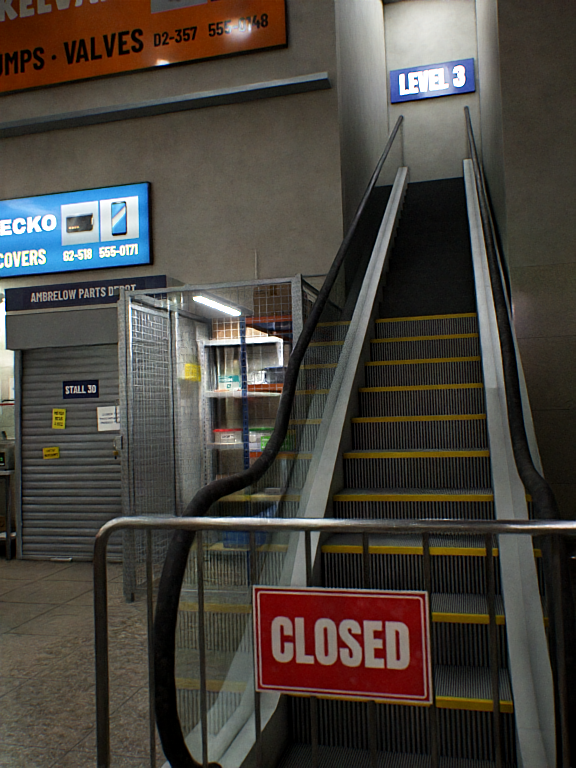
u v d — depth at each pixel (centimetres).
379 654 151.0
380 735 252.6
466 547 316.9
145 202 653.5
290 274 621.0
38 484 618.4
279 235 625.0
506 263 609.1
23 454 624.5
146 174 661.0
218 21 640.4
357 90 744.5
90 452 607.5
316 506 348.5
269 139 630.9
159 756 253.6
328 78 601.3
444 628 281.6
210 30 642.1
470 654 278.6
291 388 312.3
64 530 608.2
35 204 683.9
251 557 159.7
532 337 566.7
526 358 567.3
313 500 352.8
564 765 141.3
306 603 155.5
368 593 152.1
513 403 278.0
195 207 646.9
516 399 279.3
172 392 557.7
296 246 620.6
